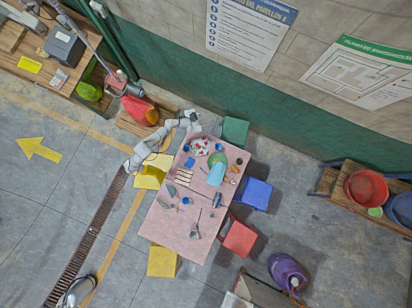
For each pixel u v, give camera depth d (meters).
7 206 2.785
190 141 2.188
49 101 2.957
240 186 2.853
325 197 2.465
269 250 2.759
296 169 2.892
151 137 1.611
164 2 1.421
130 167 1.796
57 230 2.754
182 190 2.126
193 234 2.073
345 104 1.567
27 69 2.105
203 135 2.198
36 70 2.106
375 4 0.944
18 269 2.702
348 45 1.122
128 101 2.340
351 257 2.766
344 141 2.094
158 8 1.501
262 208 2.380
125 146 2.897
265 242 2.770
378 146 1.921
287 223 2.803
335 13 1.013
